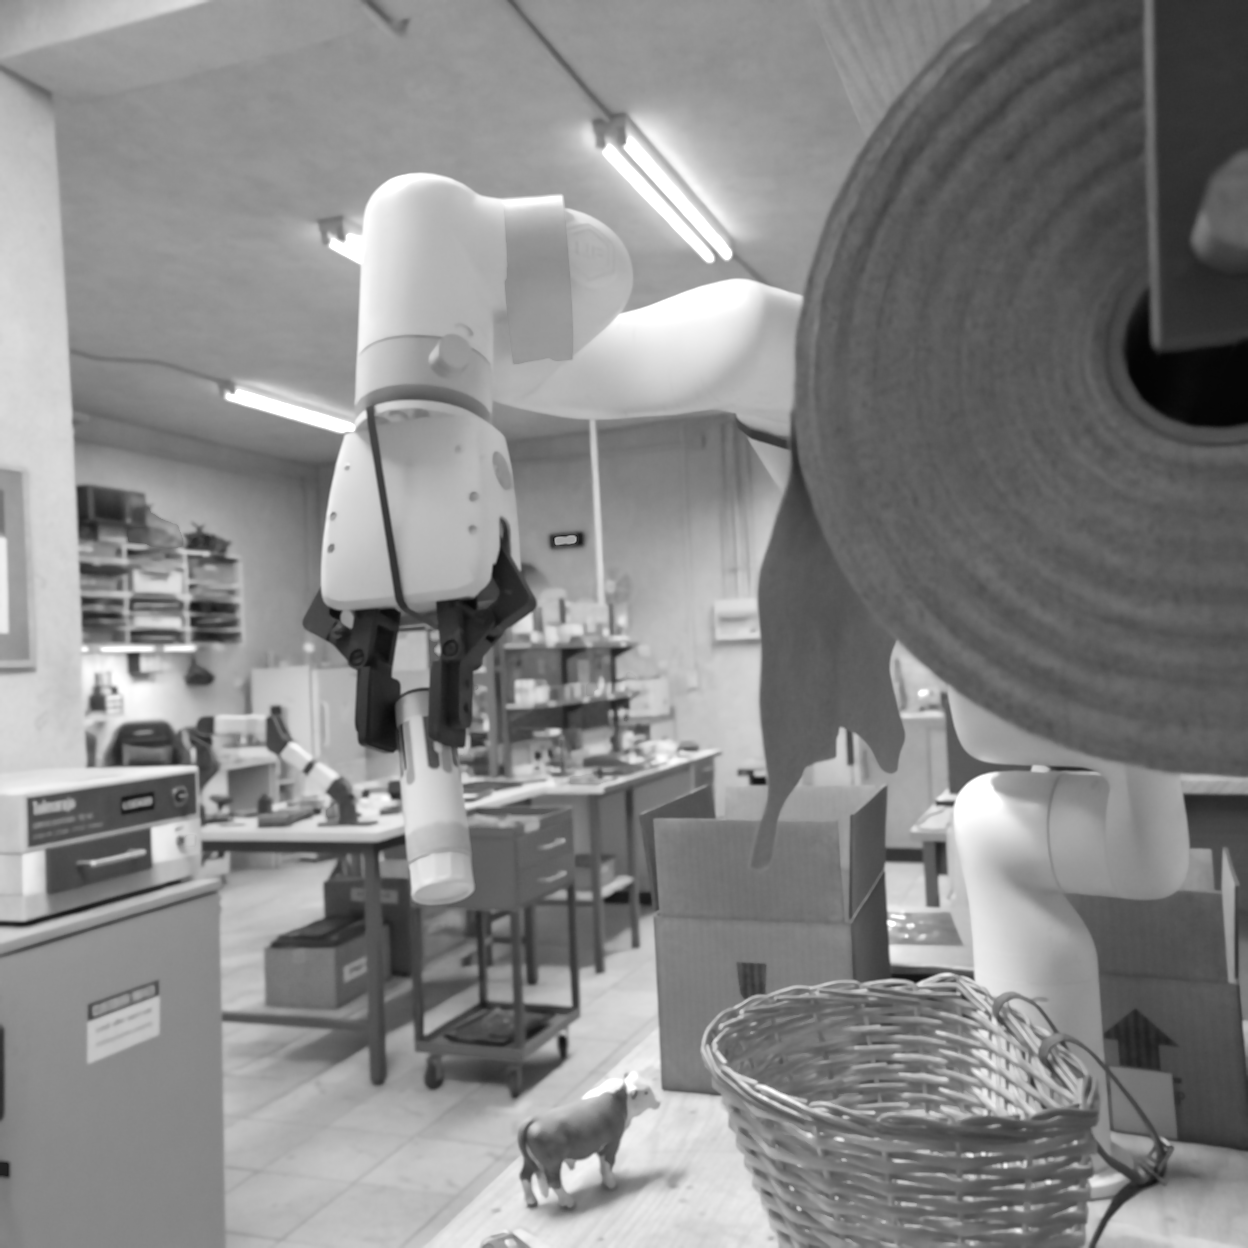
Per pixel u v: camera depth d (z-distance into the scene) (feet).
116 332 18.823
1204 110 1.012
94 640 23.702
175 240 15.013
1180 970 3.380
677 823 3.842
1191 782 4.330
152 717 25.457
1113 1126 3.454
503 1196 3.186
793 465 1.339
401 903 14.529
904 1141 2.133
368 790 15.447
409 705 2.022
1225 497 1.136
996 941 3.176
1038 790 3.145
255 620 28.718
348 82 11.211
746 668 26.948
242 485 28.525
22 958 6.551
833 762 26.208
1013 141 1.209
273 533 29.518
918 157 1.246
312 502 31.081
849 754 24.839
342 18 8.121
